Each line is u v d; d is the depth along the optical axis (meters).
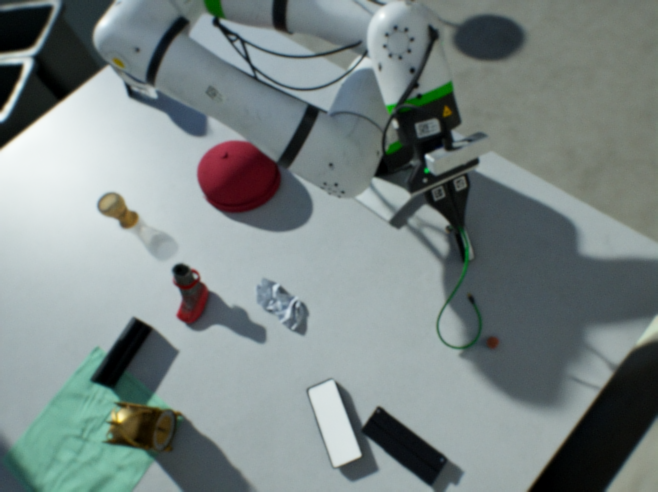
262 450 0.873
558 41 2.257
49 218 1.226
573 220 0.957
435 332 0.909
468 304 0.921
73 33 1.688
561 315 0.880
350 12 0.751
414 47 0.632
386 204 1.036
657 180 1.856
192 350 0.988
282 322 0.960
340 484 0.824
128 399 0.965
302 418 0.885
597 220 0.948
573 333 0.862
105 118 1.355
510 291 0.917
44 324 1.085
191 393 0.947
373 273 0.988
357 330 0.940
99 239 1.164
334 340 0.940
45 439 0.961
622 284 0.884
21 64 1.507
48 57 1.574
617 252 0.912
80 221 1.201
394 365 0.896
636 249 0.908
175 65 0.739
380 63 0.663
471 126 2.134
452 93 0.680
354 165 0.820
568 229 0.951
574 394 0.818
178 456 0.897
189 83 0.753
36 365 1.041
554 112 2.084
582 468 1.028
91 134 1.336
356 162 0.820
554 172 1.955
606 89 2.086
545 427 0.804
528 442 0.799
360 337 0.933
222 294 1.033
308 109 0.803
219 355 0.971
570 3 2.349
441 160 0.643
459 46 2.361
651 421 0.846
